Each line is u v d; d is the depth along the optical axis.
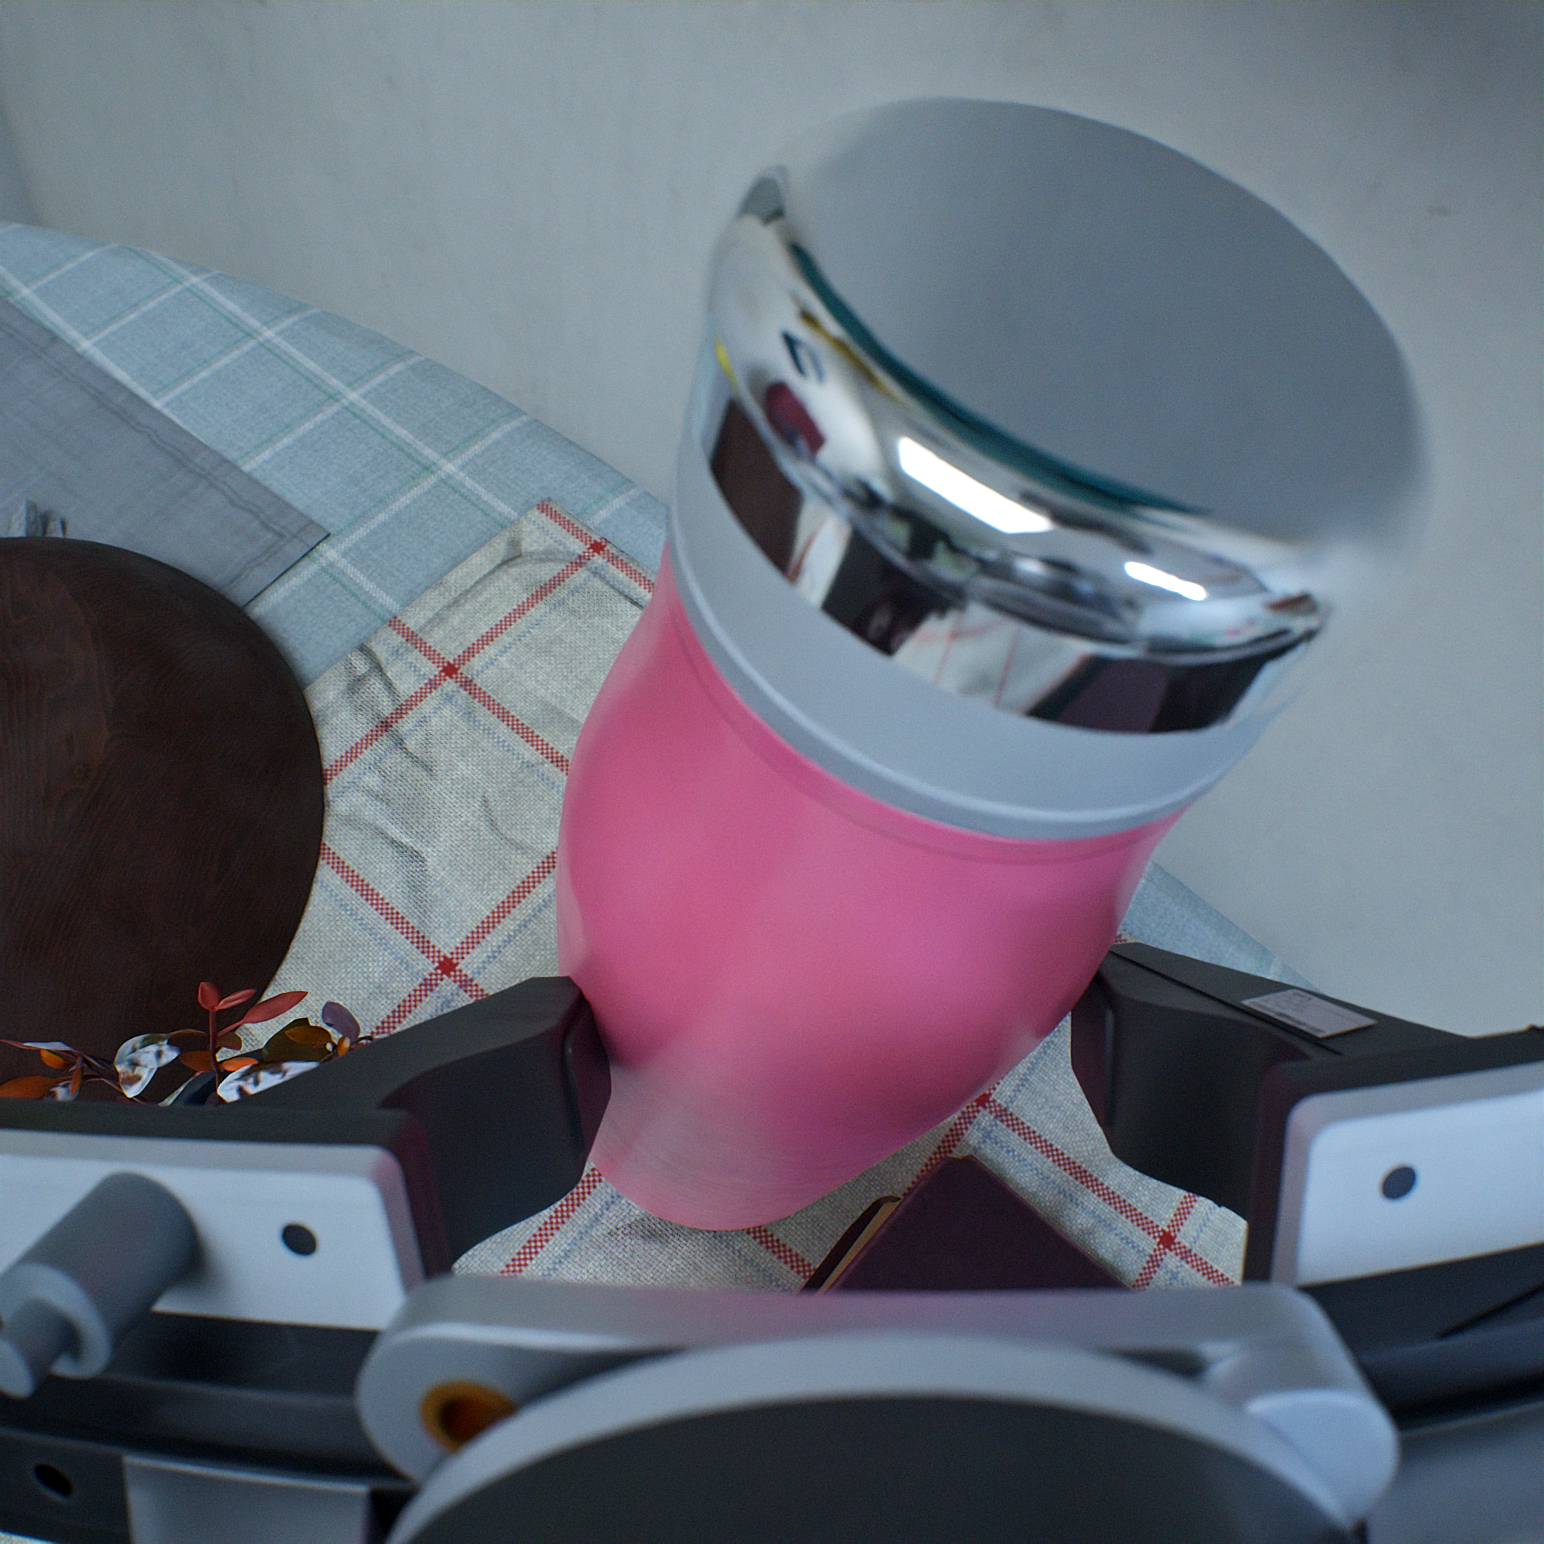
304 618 0.302
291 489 0.323
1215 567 0.057
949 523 0.058
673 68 0.326
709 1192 0.185
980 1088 0.129
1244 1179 0.112
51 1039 0.209
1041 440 0.058
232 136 0.508
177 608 0.257
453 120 0.404
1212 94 0.234
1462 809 0.324
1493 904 0.338
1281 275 0.072
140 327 0.348
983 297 0.063
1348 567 0.060
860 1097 0.119
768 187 0.067
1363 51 0.204
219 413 0.334
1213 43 0.225
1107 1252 0.252
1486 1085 0.069
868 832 0.084
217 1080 0.169
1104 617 0.058
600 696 0.123
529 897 0.273
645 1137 0.168
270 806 0.252
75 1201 0.073
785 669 0.075
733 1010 0.111
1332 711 0.336
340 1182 0.071
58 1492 0.067
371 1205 0.071
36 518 0.296
